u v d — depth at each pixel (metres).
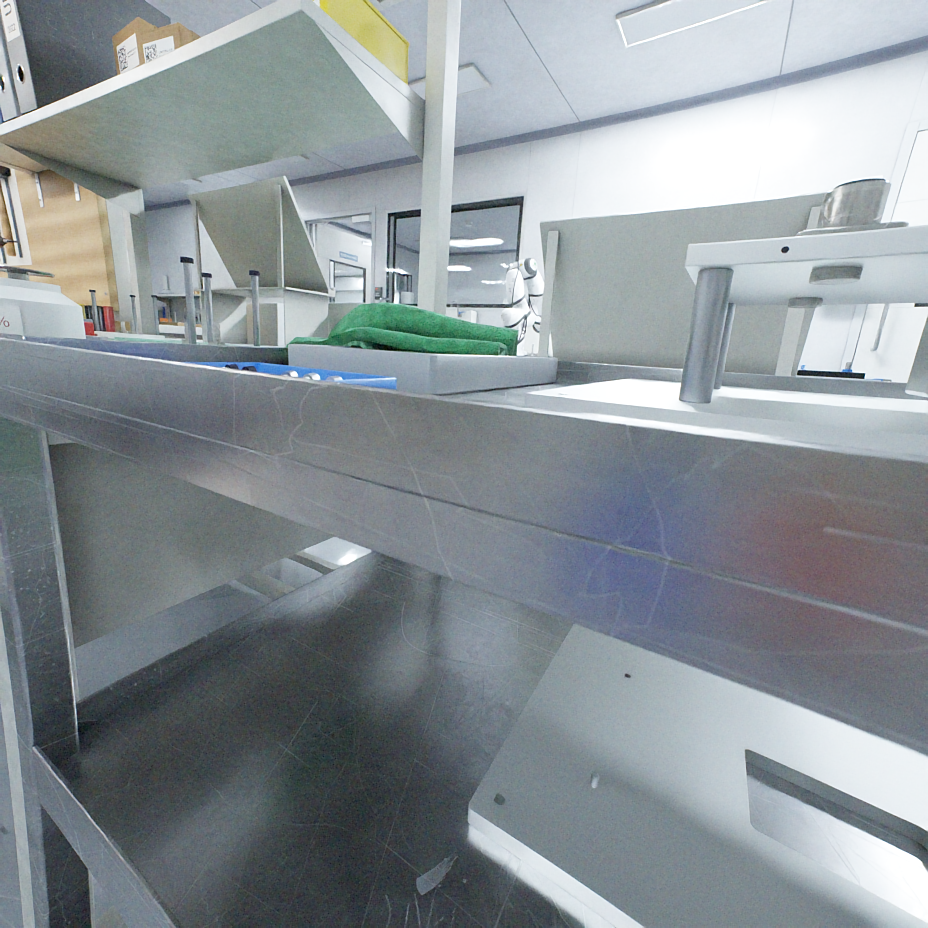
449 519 0.107
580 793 0.318
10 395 0.248
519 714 0.398
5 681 0.406
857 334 2.660
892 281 0.269
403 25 2.383
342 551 1.812
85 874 0.366
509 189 3.602
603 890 0.265
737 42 2.403
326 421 0.123
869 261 0.221
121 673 1.109
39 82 0.948
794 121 2.681
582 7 2.202
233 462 0.150
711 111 2.868
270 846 0.287
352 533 0.126
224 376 0.144
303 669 0.436
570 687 0.417
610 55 2.522
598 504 0.087
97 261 1.415
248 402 0.140
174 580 0.540
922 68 2.424
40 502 0.300
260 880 0.270
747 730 0.383
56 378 0.212
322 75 0.699
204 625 1.301
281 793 0.318
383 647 0.475
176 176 1.201
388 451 0.113
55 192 1.476
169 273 6.262
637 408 0.232
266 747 0.352
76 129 0.976
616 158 3.176
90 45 1.009
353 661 0.451
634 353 0.932
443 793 0.324
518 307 2.812
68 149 1.091
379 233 4.319
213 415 0.151
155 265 6.410
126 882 0.257
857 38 2.383
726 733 0.378
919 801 0.339
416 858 0.284
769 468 0.072
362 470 0.118
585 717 0.384
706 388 0.262
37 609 0.308
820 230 0.231
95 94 0.836
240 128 0.895
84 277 1.474
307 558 1.425
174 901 0.261
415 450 0.108
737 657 0.079
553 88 2.845
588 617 0.093
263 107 0.808
